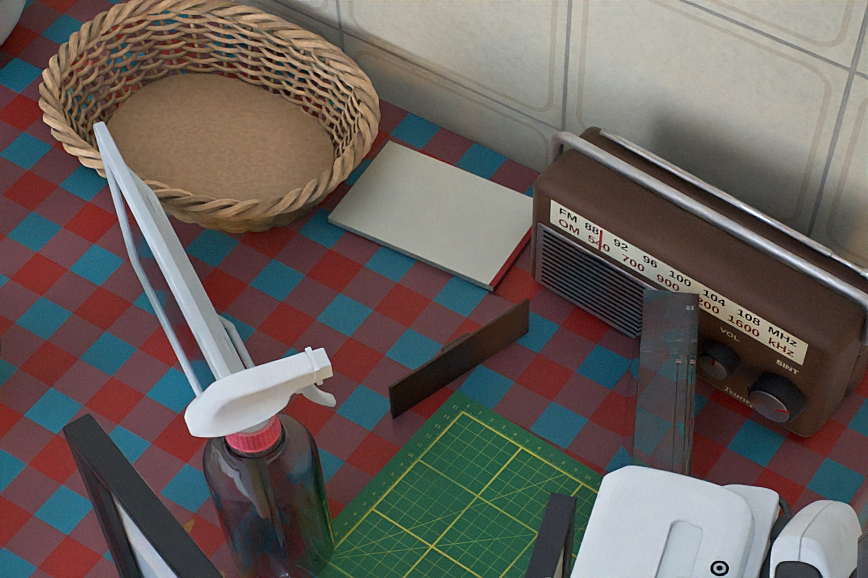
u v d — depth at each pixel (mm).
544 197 1255
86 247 1393
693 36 1214
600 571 845
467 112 1438
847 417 1291
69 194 1423
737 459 1274
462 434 1287
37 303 1364
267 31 1513
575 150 1268
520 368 1321
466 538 1240
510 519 1248
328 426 1297
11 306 1363
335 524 1249
